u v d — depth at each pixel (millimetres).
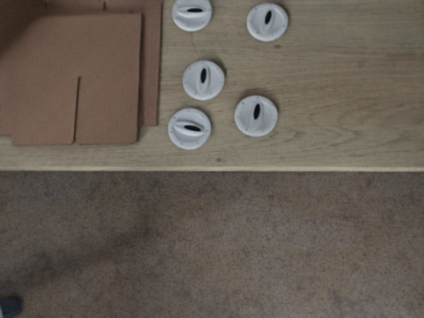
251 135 636
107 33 687
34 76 672
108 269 791
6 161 645
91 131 642
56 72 672
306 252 783
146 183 833
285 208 807
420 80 650
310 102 649
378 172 818
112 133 640
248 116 643
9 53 688
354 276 768
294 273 774
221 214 809
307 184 817
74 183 839
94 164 637
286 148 630
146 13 701
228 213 809
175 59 679
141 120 650
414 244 779
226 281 775
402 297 756
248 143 635
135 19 692
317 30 682
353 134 632
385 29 676
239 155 631
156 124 647
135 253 796
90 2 711
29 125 649
